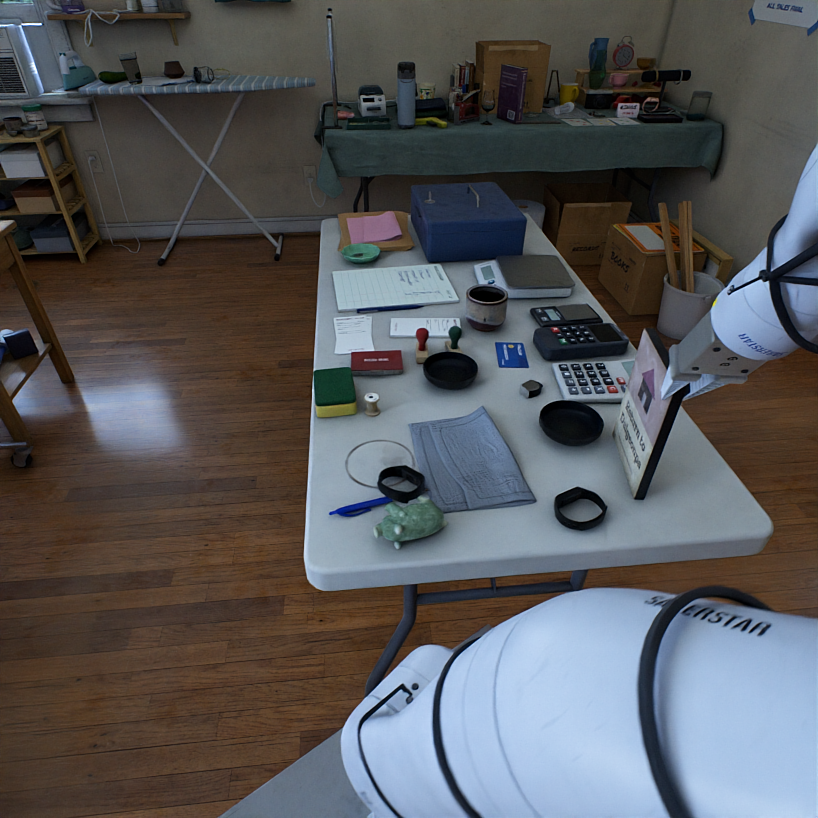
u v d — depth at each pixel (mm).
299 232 3479
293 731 1212
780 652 160
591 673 184
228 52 2888
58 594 1477
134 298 2815
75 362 2354
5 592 1482
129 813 1093
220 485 1791
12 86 2850
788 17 2205
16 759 1168
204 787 1128
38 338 2508
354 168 2551
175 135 2861
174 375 2278
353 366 988
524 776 195
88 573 1529
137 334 2536
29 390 2197
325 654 1348
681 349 559
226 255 3240
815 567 1546
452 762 246
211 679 1300
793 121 2213
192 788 1127
